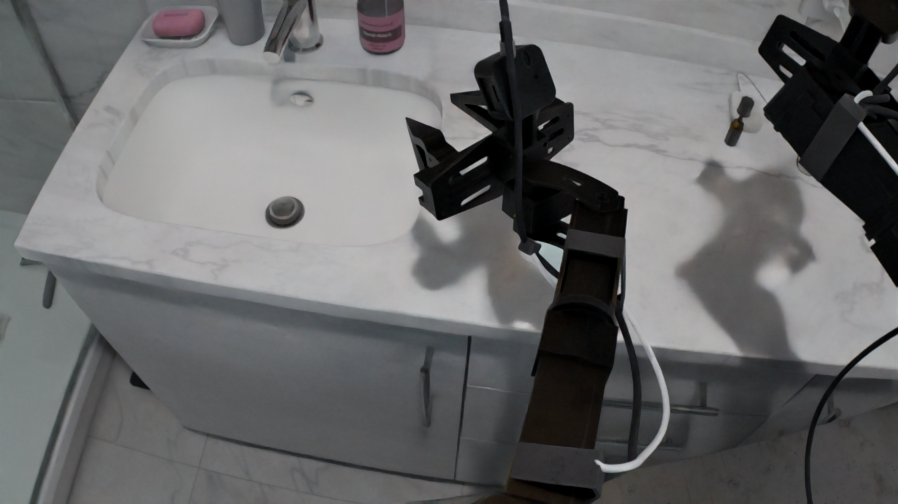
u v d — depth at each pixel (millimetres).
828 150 387
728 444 1000
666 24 940
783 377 783
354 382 994
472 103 625
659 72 966
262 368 1017
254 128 1090
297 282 767
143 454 1488
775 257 782
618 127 900
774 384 802
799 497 699
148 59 994
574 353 392
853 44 429
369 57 979
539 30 988
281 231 1008
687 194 836
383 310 748
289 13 889
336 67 971
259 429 1308
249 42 997
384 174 1065
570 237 460
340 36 1008
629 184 845
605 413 948
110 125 914
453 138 887
